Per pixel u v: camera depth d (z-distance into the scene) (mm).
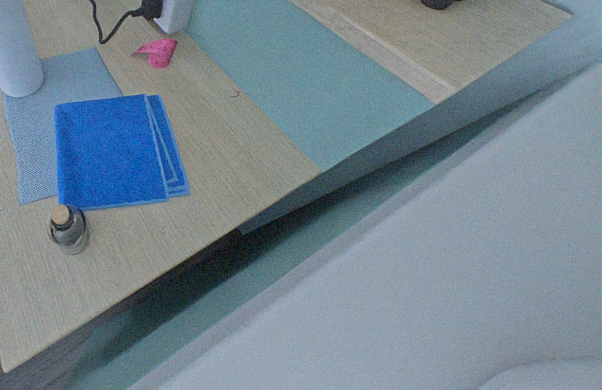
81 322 269
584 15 253
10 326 268
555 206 178
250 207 323
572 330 145
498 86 315
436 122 375
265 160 353
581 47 261
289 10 301
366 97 267
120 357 256
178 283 626
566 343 143
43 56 460
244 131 376
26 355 256
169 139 368
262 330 148
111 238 308
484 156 198
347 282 159
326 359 141
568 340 143
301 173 343
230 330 154
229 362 142
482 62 220
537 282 157
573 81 233
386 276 160
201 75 431
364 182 391
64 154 352
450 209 179
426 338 145
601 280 157
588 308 150
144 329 322
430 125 382
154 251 300
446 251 166
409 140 410
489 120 281
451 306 152
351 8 258
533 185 186
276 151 360
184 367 144
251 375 139
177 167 347
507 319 148
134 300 931
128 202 325
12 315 273
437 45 231
